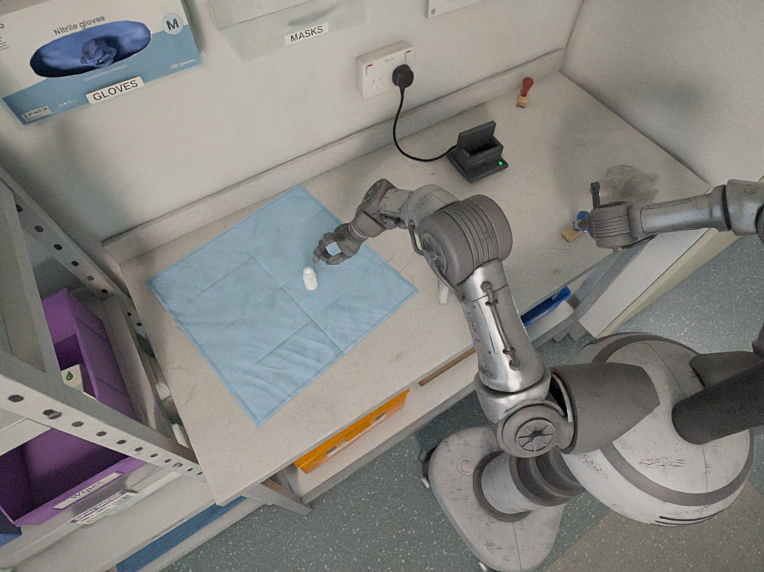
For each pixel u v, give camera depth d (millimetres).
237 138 821
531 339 1516
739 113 899
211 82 713
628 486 517
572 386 531
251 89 762
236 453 689
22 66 489
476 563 1379
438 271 496
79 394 488
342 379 754
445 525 1433
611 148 1058
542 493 890
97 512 685
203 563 1362
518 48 1075
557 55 1155
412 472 1514
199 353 772
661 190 992
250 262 869
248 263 868
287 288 841
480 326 507
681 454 501
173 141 753
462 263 468
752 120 885
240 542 1395
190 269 858
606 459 529
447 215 477
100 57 519
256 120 815
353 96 902
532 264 881
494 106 1127
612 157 1042
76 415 470
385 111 985
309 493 1273
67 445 721
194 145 781
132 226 835
